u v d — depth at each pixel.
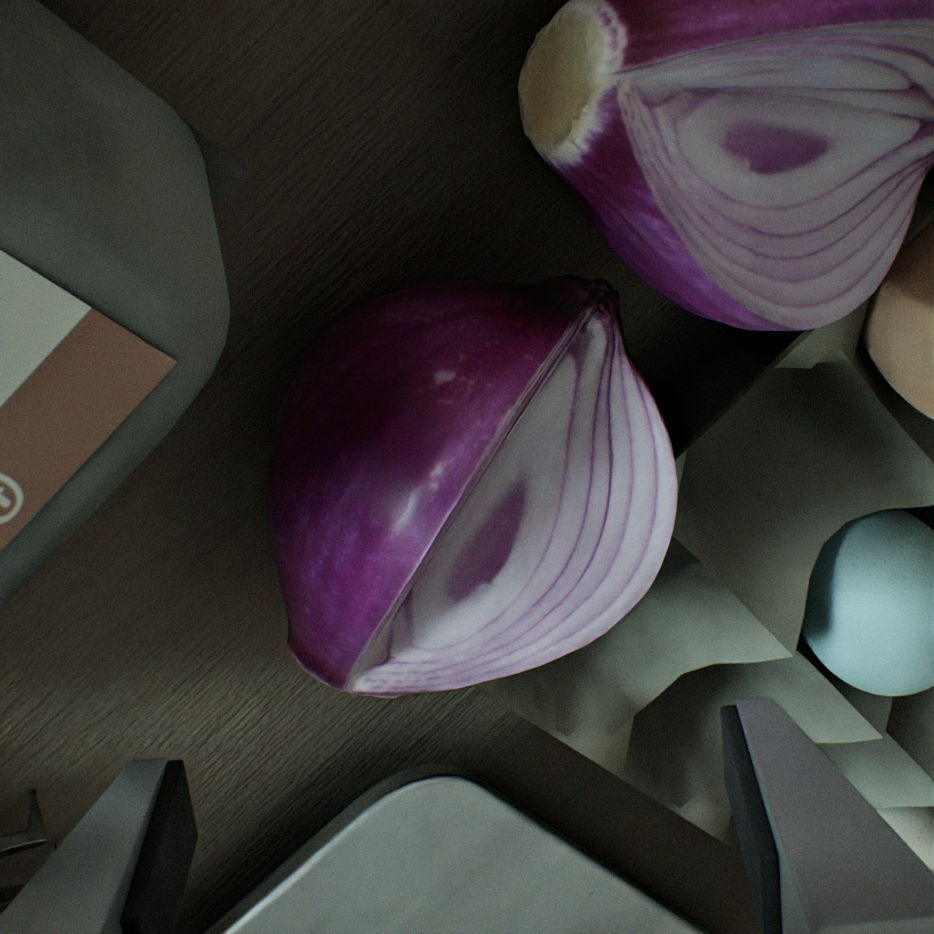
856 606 0.380
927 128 0.293
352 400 0.267
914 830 0.480
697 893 0.518
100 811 0.200
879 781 0.468
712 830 0.435
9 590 0.213
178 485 0.312
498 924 0.432
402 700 0.385
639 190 0.253
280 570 0.288
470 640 0.300
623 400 0.288
